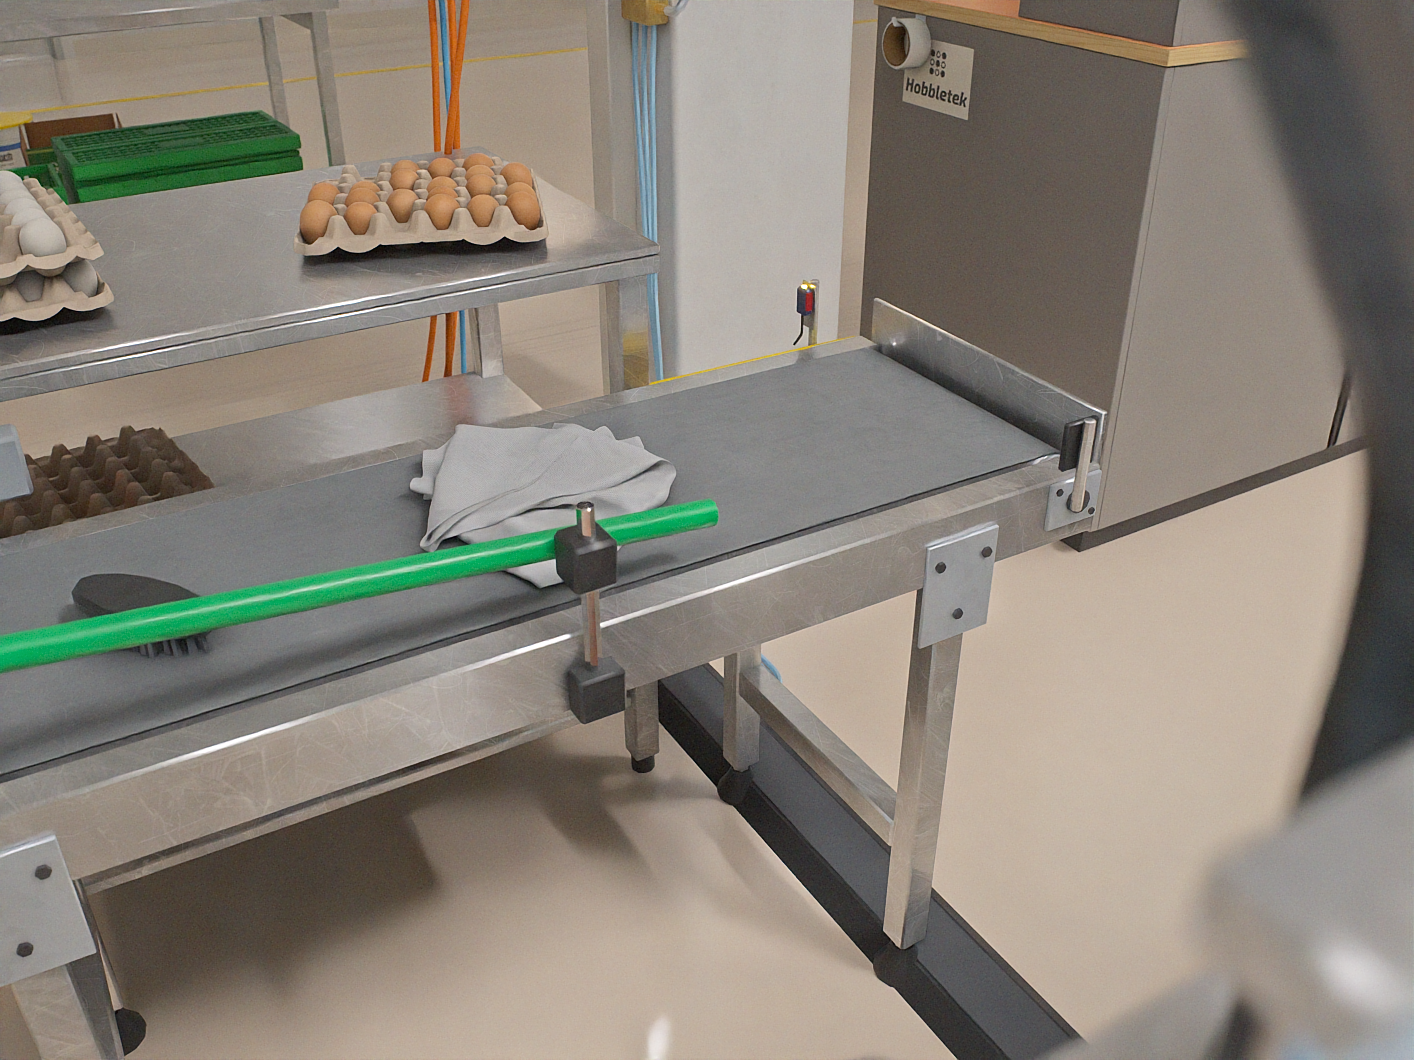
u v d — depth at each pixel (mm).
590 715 1091
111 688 1008
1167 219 2151
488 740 1778
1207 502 2647
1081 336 2312
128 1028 1507
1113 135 2125
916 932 1564
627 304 1562
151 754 943
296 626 1083
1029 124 2285
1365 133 100
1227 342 2386
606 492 1231
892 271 2747
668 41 1994
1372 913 113
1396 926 111
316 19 3318
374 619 1093
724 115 2085
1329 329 2541
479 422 1943
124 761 936
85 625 865
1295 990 112
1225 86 2082
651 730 1905
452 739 1062
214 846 1610
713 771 1934
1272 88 101
